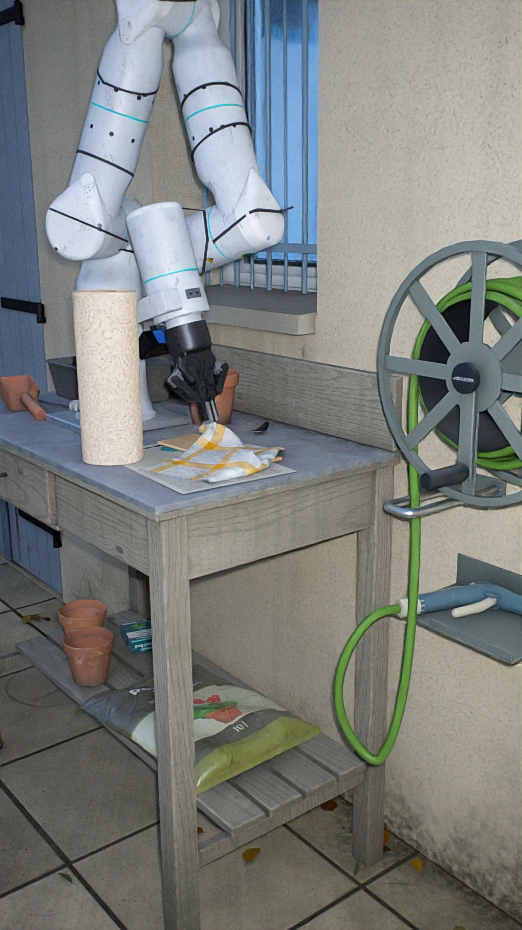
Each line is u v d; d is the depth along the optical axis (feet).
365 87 5.279
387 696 5.668
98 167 5.179
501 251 3.922
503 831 5.410
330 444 5.397
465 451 4.237
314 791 5.428
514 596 4.878
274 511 4.819
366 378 5.276
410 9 4.930
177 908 4.919
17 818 6.415
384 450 5.263
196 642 7.873
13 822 6.373
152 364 6.846
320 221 5.765
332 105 5.511
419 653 5.718
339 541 6.145
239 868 5.905
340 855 6.017
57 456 5.179
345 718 4.858
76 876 5.856
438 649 5.581
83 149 5.195
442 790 5.763
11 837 6.219
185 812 4.811
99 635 6.802
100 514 4.918
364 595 5.460
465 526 5.242
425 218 5.092
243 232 4.988
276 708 5.876
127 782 6.811
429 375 4.381
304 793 5.402
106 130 5.107
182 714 4.663
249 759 5.414
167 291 4.918
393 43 5.062
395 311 4.482
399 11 4.991
